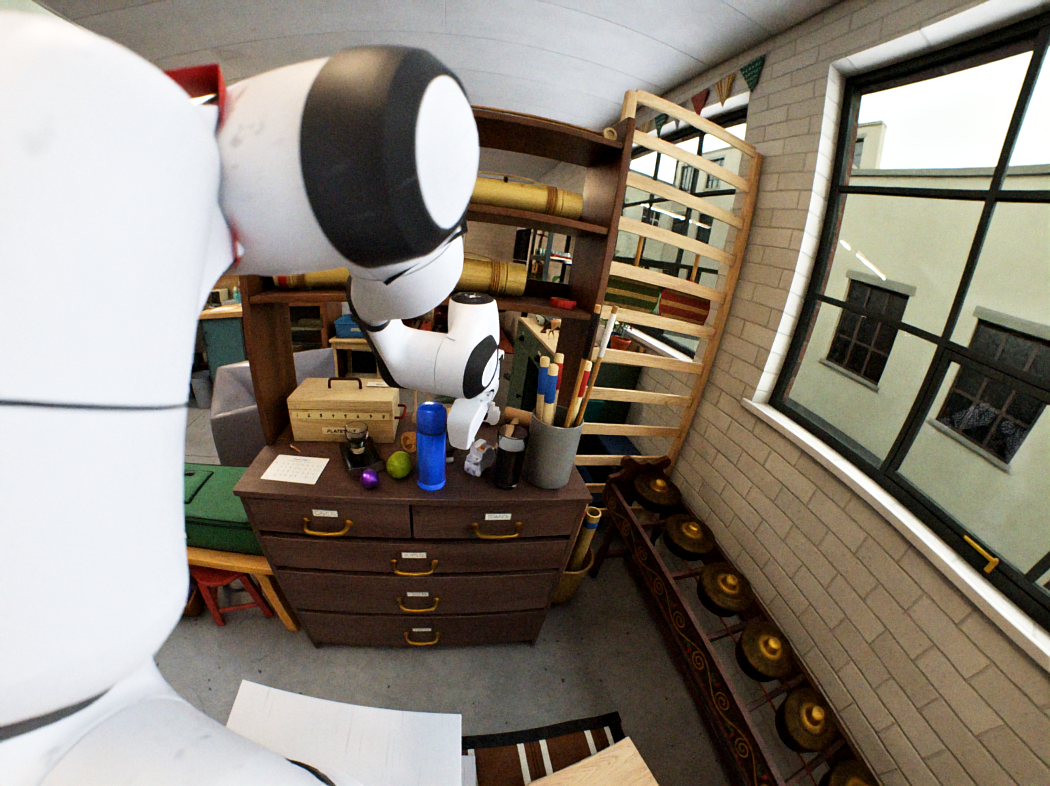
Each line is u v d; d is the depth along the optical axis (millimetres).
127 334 51
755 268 1020
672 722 939
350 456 774
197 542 803
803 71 551
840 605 662
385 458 838
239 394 1277
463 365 467
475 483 805
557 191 681
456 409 629
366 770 291
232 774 69
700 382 1319
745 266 1067
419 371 480
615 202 648
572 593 1384
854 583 634
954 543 415
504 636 1127
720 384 1254
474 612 1010
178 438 83
